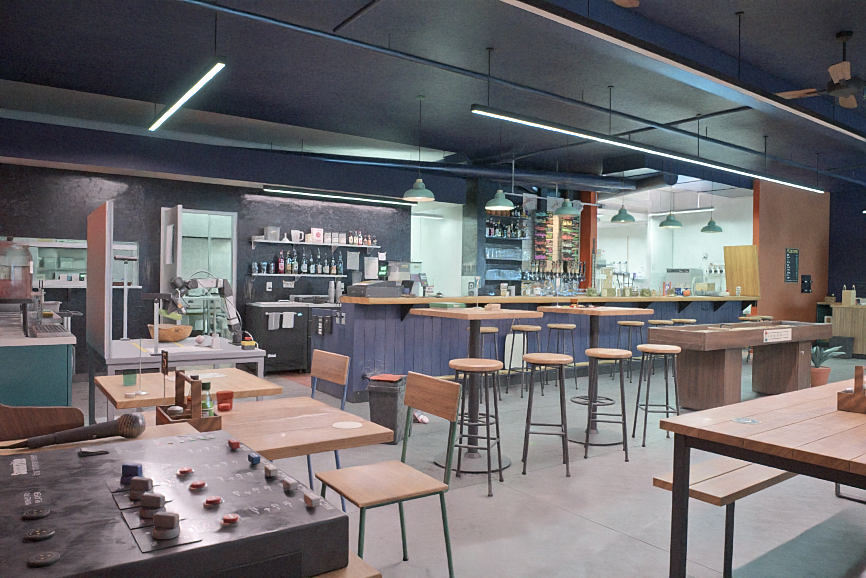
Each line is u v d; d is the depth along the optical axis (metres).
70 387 3.207
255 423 2.105
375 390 4.640
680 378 6.184
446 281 10.519
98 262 3.693
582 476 3.965
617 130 8.204
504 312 4.019
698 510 3.378
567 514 3.306
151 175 7.310
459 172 9.702
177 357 3.642
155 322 3.596
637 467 4.172
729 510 2.397
